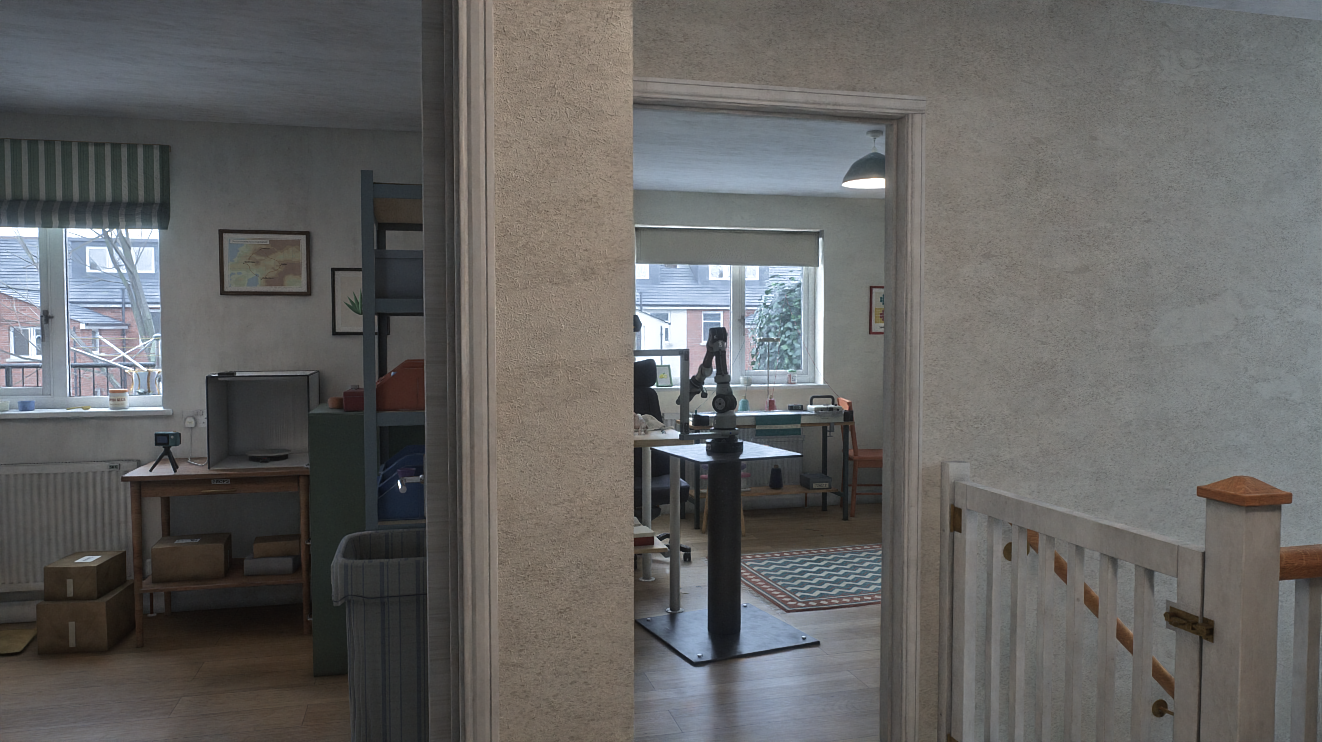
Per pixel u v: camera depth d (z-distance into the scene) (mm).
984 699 2775
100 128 4351
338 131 4618
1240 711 1733
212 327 4509
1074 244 2790
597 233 1412
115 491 4363
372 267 2723
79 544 4334
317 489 3638
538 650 1415
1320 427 3059
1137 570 1986
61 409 4442
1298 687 1826
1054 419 2797
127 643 4047
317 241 4614
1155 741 2941
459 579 1381
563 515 1417
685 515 6815
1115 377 2846
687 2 2458
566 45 1389
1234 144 2925
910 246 2642
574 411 1415
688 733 3154
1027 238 2748
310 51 3336
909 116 2626
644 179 6253
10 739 3096
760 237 7033
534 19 1376
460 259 1355
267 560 4210
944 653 2694
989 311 2725
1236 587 1735
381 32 3124
